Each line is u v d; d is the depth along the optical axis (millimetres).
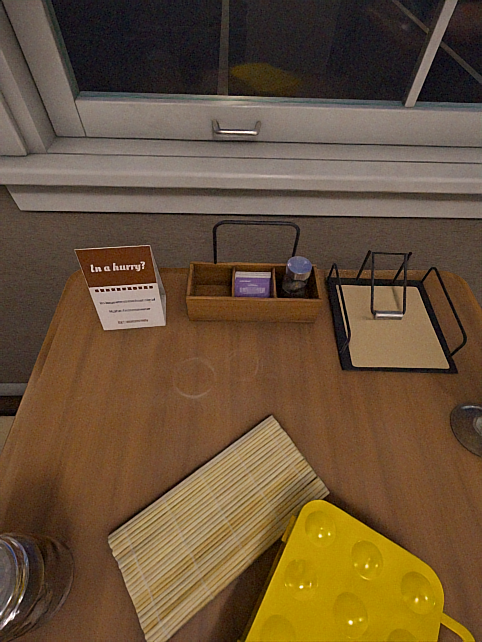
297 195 573
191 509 398
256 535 384
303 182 513
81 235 653
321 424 472
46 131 518
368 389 506
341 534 342
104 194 565
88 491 414
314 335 560
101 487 417
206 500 405
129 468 431
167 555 372
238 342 547
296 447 449
